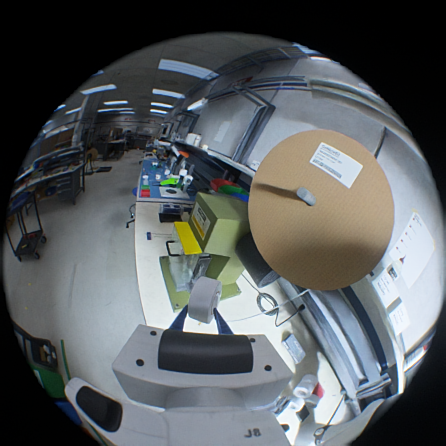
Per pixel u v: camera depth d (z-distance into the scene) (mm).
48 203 1042
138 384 54
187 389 57
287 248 239
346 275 153
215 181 917
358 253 136
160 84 1245
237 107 890
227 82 890
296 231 221
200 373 72
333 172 146
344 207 146
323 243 183
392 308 189
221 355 80
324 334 498
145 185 1029
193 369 72
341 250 159
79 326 675
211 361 76
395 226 252
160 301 468
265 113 634
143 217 752
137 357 70
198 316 209
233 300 612
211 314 231
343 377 340
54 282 690
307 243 206
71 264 966
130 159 4542
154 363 70
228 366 77
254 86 630
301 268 219
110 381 530
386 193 81
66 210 1307
